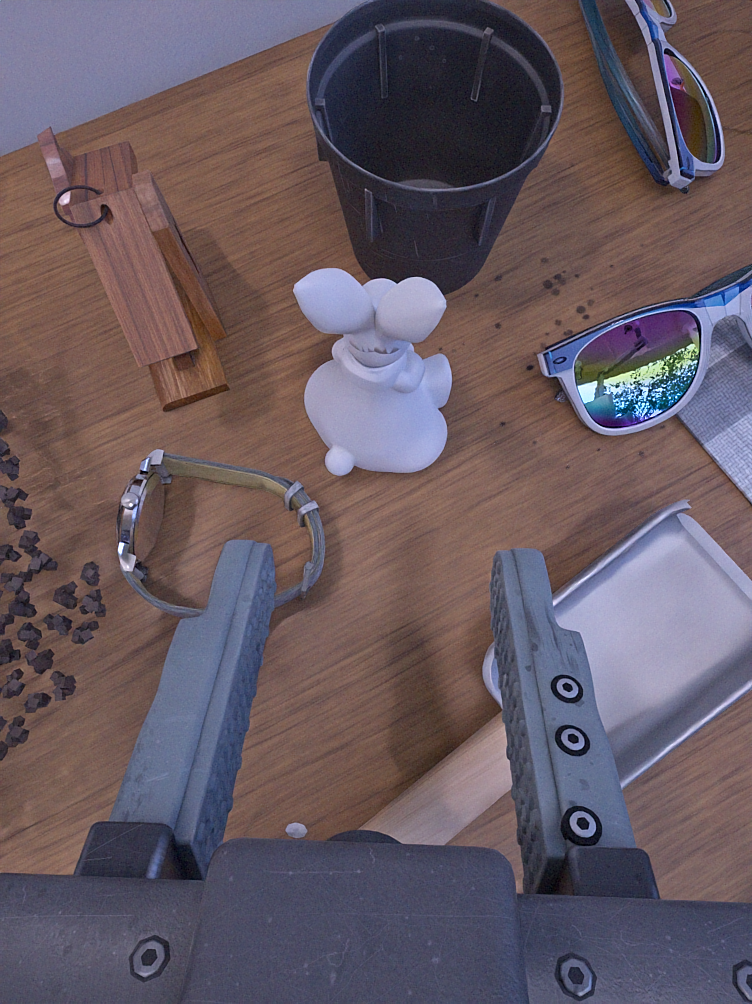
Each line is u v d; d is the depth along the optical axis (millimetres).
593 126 337
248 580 149
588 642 257
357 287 190
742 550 279
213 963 61
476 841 250
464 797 228
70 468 289
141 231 229
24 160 331
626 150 333
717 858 248
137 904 85
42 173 329
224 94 342
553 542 280
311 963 62
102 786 255
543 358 279
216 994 60
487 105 279
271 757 257
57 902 85
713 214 323
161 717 121
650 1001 78
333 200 325
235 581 148
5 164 331
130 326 235
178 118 338
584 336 272
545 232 320
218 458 290
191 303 303
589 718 122
